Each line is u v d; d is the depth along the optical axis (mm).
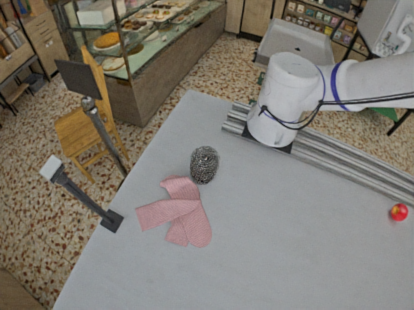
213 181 683
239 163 724
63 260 1214
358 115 2181
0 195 1421
